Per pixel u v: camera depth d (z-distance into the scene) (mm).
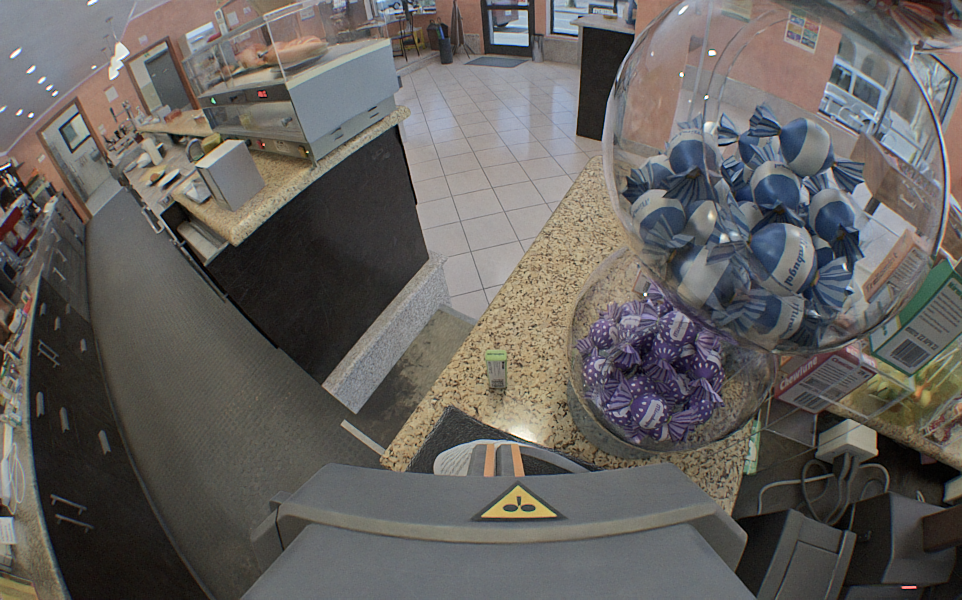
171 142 1750
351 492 64
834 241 108
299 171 738
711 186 128
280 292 839
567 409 349
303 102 601
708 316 256
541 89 3822
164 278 2008
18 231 1141
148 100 5124
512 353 398
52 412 619
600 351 389
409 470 314
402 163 1081
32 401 508
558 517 56
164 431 1230
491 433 335
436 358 1468
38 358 700
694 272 130
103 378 1394
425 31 5374
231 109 931
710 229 143
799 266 88
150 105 5245
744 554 225
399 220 1189
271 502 70
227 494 1063
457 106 3580
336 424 1292
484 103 3581
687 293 136
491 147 2863
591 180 607
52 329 974
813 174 108
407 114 938
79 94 2299
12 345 607
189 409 1322
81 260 2252
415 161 2812
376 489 66
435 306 1600
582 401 353
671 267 148
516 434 337
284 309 870
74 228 2501
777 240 93
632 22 2099
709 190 133
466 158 2768
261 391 1395
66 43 819
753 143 149
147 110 3738
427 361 1461
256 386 1412
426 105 3696
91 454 732
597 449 317
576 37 4389
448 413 352
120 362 1514
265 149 810
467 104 3598
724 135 160
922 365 82
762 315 116
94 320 1802
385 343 1338
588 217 540
